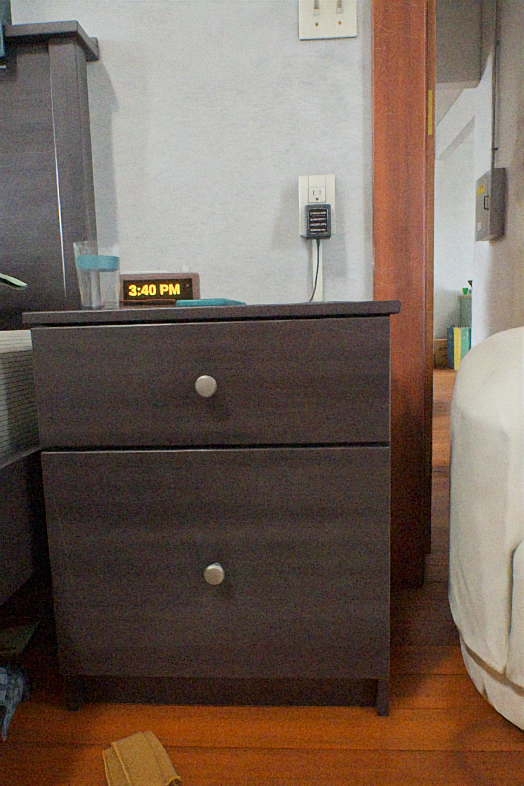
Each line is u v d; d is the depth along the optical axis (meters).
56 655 0.982
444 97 5.554
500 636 0.754
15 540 0.762
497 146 3.565
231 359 0.729
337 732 0.777
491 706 0.818
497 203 3.473
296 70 1.088
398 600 1.143
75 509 0.770
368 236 1.121
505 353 0.970
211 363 0.731
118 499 0.764
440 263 7.214
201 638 0.784
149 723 0.805
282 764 0.722
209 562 0.768
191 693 0.840
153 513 0.763
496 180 3.455
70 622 0.793
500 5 3.441
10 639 1.024
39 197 1.062
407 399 1.140
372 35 1.054
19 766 0.729
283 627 0.774
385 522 0.745
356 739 0.762
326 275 1.136
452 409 0.908
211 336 0.726
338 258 1.131
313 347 0.720
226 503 0.755
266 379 0.730
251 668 0.785
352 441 0.734
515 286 3.333
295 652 0.778
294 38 1.080
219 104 1.105
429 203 1.237
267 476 0.747
